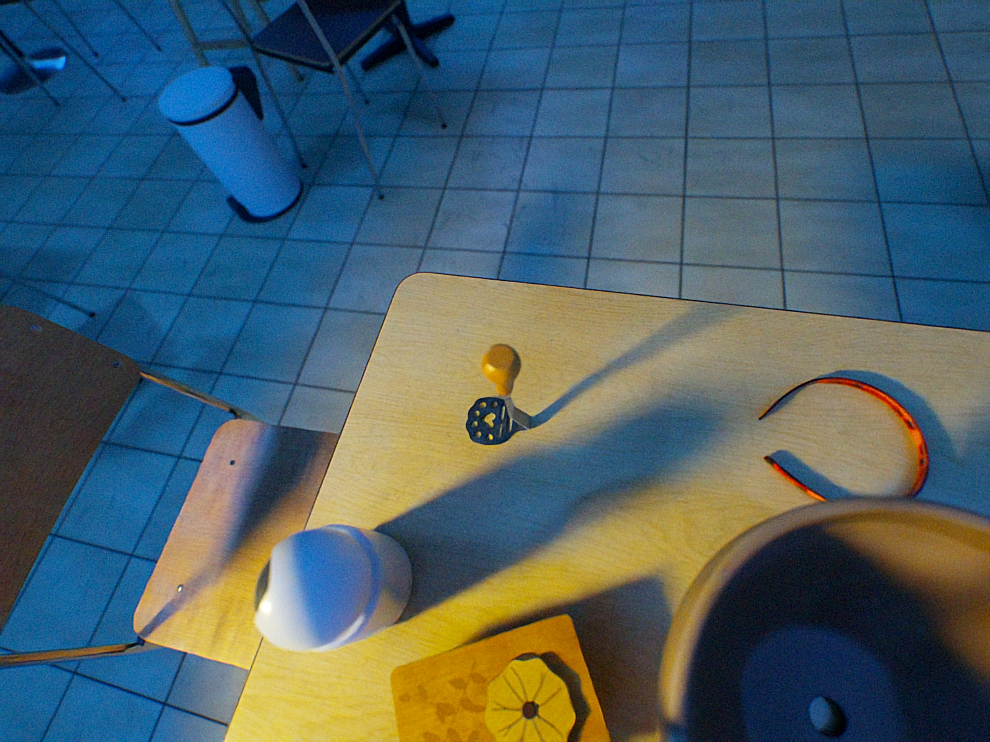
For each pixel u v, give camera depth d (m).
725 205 1.431
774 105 1.584
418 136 1.799
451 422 0.452
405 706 0.322
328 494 0.438
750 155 1.503
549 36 1.954
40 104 2.363
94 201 1.933
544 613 0.368
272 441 0.802
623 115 1.675
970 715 0.283
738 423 0.409
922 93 1.507
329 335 1.444
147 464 1.341
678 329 0.458
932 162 1.384
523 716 0.304
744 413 0.412
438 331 0.500
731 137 1.550
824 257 1.300
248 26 2.336
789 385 0.417
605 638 0.354
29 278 1.781
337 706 0.362
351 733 0.352
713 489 0.389
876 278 1.249
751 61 1.697
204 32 2.433
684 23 1.854
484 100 1.834
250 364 1.441
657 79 1.732
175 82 1.410
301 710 0.364
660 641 0.348
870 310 1.212
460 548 0.399
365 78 2.025
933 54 1.575
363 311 1.465
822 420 0.400
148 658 1.107
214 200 1.817
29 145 2.206
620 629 0.355
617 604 0.363
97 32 2.626
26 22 2.836
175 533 0.756
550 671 0.314
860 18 1.709
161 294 1.635
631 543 0.380
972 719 0.282
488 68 1.921
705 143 1.556
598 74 1.797
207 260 1.675
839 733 0.306
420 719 0.317
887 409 0.396
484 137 1.738
